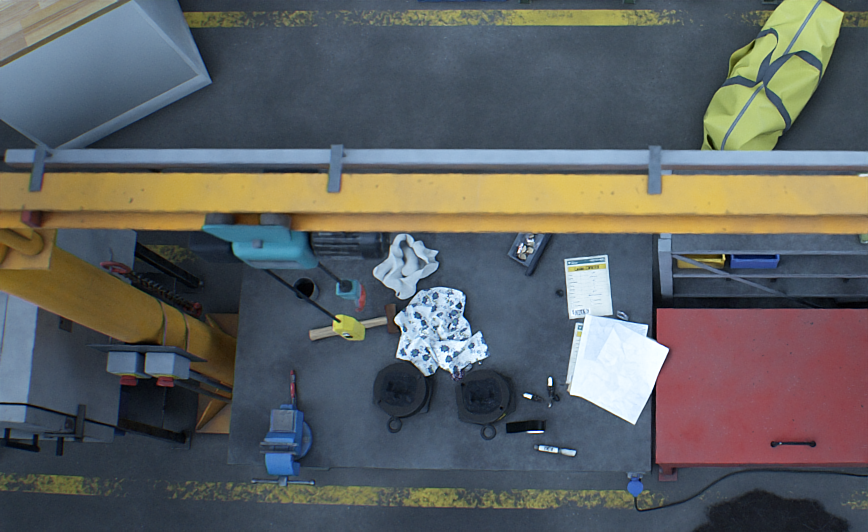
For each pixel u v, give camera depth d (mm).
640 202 2531
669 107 5500
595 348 4317
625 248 4423
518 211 2523
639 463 4221
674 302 4759
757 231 2675
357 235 2783
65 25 4575
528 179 2541
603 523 5016
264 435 4224
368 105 5484
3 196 2515
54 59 4714
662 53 5568
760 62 5252
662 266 3976
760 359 4287
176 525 4978
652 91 5519
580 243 4425
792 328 4318
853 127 5487
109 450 5055
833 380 4271
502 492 5043
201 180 2530
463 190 2533
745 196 2538
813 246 3796
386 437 4231
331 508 5012
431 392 4270
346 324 3957
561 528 5008
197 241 2756
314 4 5612
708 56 5568
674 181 2544
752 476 5076
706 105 5505
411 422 4246
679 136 5465
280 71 5522
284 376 4281
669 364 4278
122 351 3965
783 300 4767
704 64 5557
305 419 4242
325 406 4255
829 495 5059
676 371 4272
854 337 4312
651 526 5016
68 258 3323
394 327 4295
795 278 4443
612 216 2680
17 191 2518
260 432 4226
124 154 2575
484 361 4307
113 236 4370
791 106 5268
